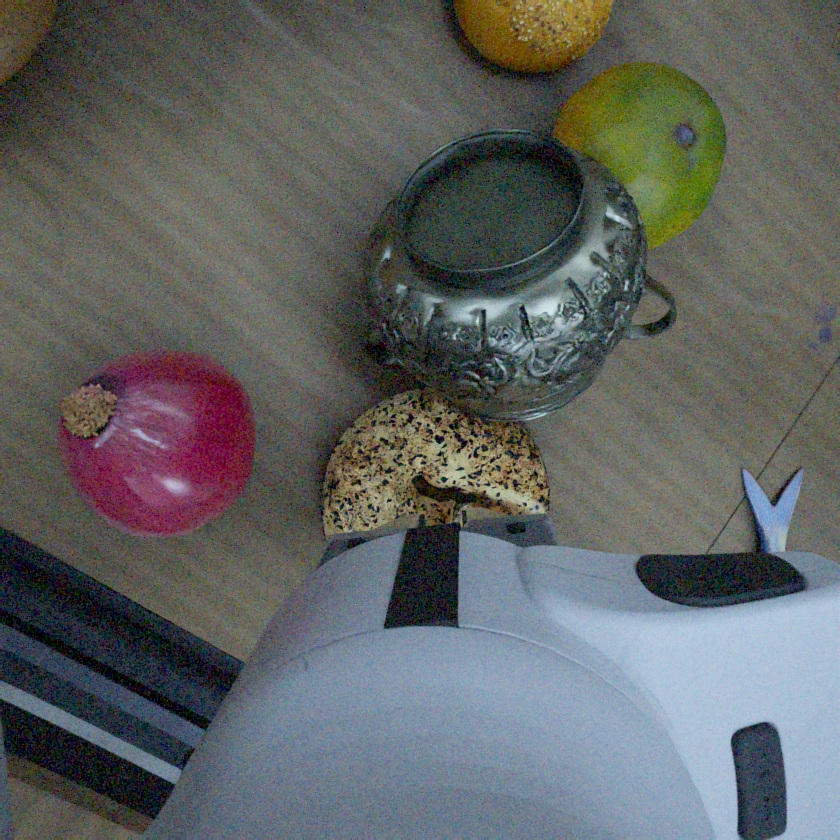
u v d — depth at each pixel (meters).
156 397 0.255
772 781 0.124
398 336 0.257
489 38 0.311
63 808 0.328
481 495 0.334
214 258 0.319
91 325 0.312
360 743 0.084
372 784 0.075
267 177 0.319
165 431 0.254
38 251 0.305
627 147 0.285
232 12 0.308
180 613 0.335
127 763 0.378
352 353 0.336
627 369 0.364
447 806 0.069
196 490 0.264
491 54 0.317
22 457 0.313
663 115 0.285
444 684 0.092
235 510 0.334
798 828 0.129
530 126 0.339
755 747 0.123
